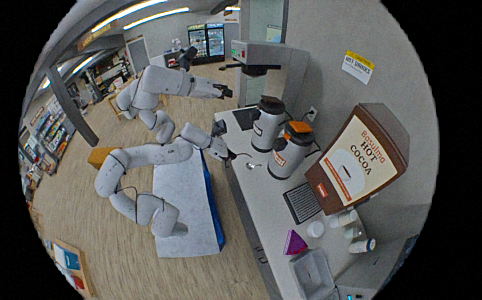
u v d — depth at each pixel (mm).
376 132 144
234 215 1375
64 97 936
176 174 918
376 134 145
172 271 891
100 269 555
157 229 407
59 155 1687
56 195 1012
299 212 543
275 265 410
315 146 862
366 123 167
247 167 765
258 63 582
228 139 918
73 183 1398
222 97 482
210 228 679
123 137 2250
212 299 683
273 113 596
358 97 435
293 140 477
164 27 3585
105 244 890
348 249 356
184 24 3800
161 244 585
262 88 2383
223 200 1497
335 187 288
